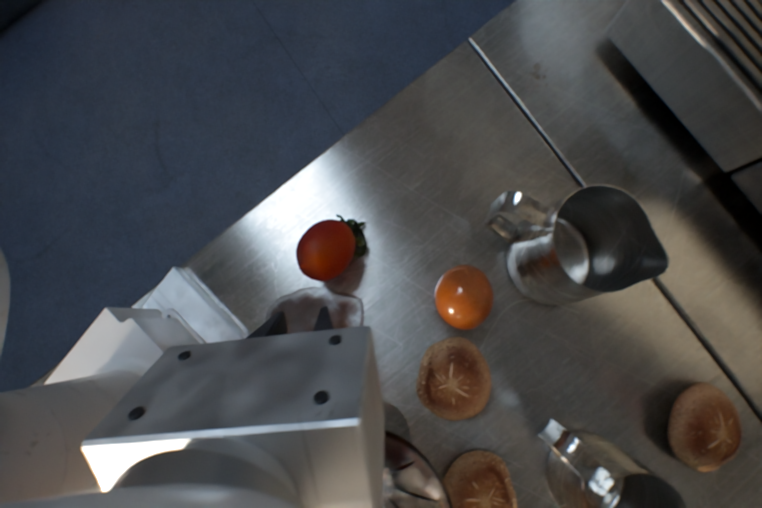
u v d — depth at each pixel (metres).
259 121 1.431
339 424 0.131
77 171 1.453
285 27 1.479
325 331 0.187
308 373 0.159
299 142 1.409
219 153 1.424
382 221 0.425
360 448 0.134
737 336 0.384
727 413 0.349
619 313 0.394
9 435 0.203
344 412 0.135
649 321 0.391
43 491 0.208
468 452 0.379
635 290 0.397
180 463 0.111
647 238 0.304
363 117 1.406
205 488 0.066
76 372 0.330
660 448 0.374
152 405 0.155
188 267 0.432
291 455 0.137
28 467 0.201
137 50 1.509
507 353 0.396
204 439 0.135
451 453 0.386
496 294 0.406
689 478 0.369
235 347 0.187
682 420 0.350
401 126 0.439
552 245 0.300
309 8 1.484
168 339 0.353
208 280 0.429
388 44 1.440
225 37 1.491
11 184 1.464
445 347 0.377
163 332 0.356
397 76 1.419
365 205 0.429
